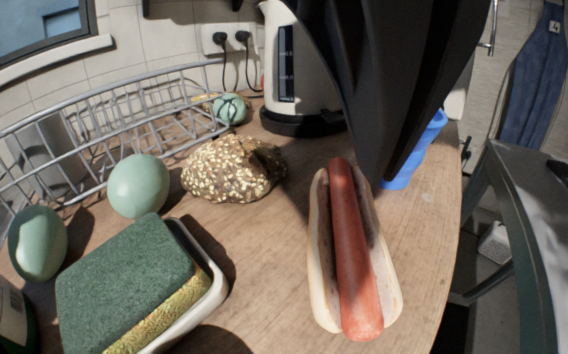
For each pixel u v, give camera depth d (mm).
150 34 334
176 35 386
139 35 314
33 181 75
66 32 211
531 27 435
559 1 264
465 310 357
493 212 934
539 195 139
